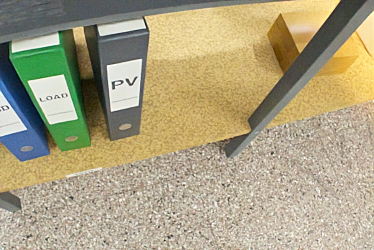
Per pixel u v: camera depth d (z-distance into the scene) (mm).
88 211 746
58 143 560
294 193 843
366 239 818
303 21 722
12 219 707
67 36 438
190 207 788
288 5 862
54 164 591
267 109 601
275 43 767
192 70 722
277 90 553
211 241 762
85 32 620
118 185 783
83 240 717
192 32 766
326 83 770
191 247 749
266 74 750
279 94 550
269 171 858
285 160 878
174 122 664
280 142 898
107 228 737
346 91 771
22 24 214
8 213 711
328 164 894
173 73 711
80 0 213
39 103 418
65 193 754
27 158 575
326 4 896
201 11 799
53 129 504
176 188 802
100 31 347
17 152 536
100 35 345
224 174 836
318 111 732
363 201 864
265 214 808
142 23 360
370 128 971
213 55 748
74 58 552
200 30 772
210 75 724
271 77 749
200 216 783
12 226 701
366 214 849
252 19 815
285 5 860
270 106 588
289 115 714
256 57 766
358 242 812
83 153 609
